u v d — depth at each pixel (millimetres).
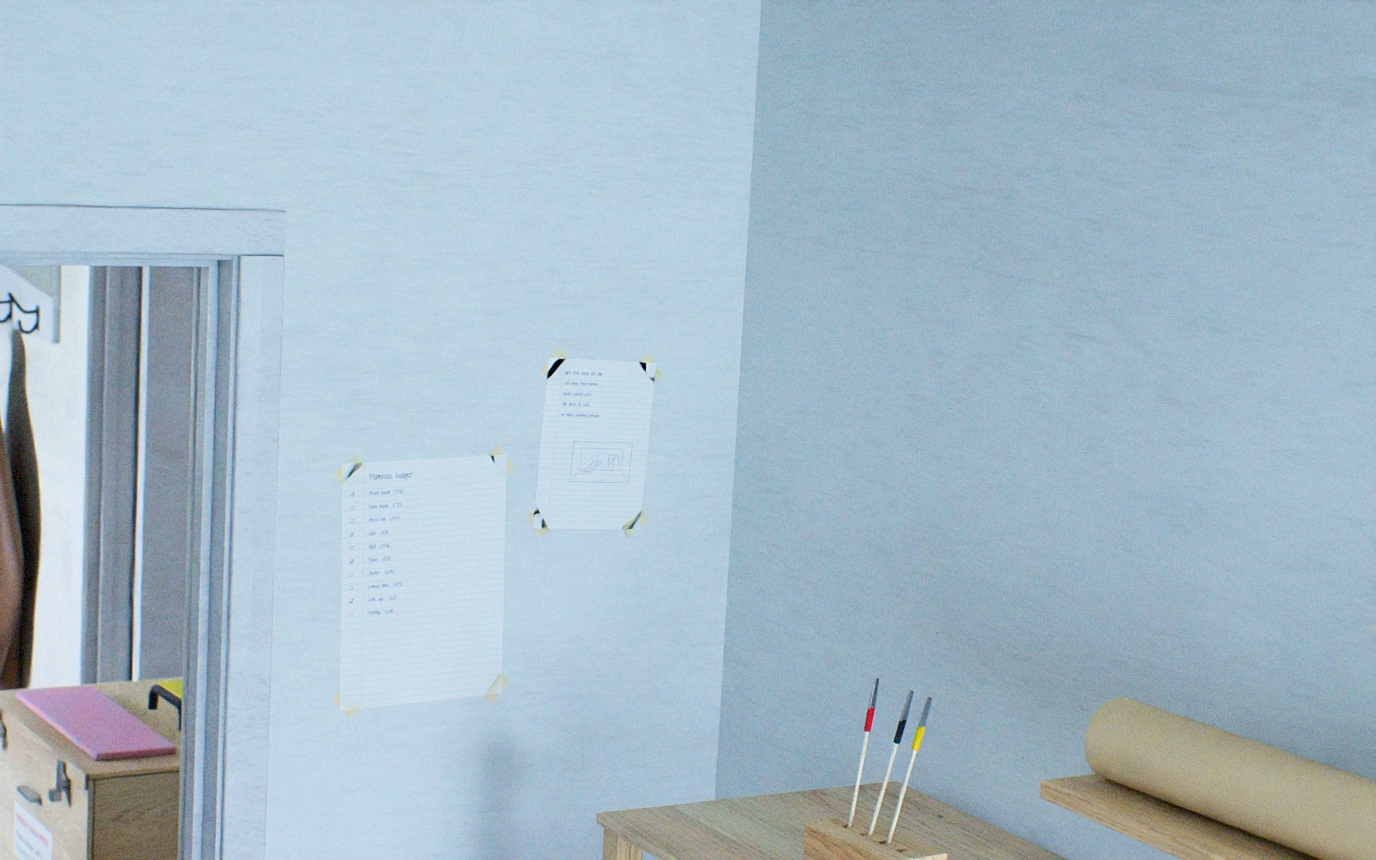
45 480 5931
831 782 3107
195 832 3045
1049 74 2714
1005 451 2794
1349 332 2346
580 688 3223
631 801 3285
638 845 2681
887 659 2998
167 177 2865
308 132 2939
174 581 5732
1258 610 2458
